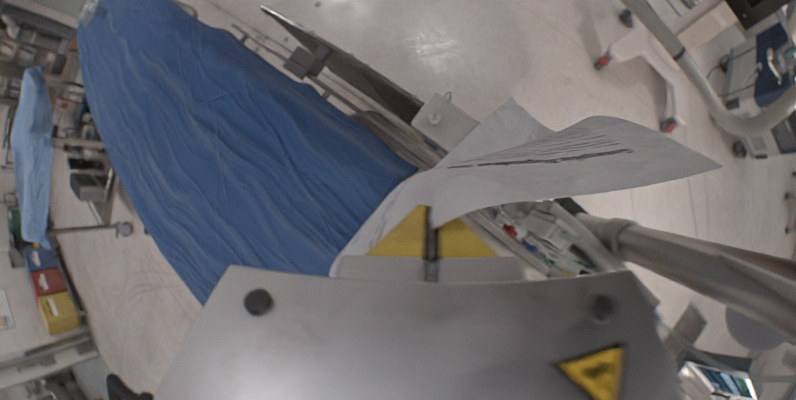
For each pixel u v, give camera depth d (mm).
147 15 563
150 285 1657
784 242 620
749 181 825
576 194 78
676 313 951
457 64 1261
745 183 838
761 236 753
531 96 1189
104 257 1843
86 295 2008
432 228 90
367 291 56
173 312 1598
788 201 627
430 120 374
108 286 1838
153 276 1646
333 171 423
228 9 1560
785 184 653
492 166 112
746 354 646
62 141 926
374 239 161
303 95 503
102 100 599
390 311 51
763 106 490
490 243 456
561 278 52
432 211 96
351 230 417
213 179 475
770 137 513
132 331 1752
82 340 1885
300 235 433
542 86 1178
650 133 106
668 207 1012
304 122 444
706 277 66
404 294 54
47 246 919
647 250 117
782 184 672
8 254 1382
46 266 1805
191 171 489
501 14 1221
